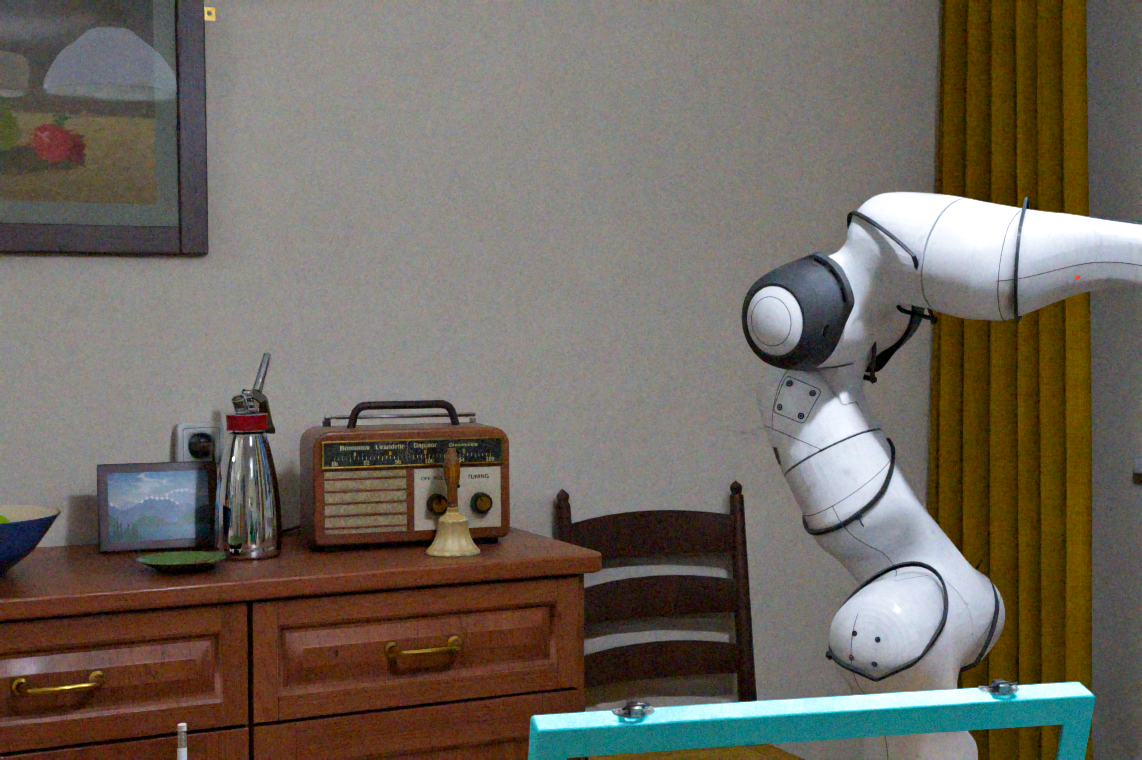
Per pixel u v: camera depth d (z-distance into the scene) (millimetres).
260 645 2274
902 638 1524
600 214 3010
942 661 1554
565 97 2971
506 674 2436
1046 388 2928
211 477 2574
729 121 3121
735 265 3137
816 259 1591
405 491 2530
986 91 3087
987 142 3090
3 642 2128
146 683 2210
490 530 2577
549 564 2445
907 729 985
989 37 3083
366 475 2510
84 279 2619
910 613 1536
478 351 2915
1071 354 2865
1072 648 2872
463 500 2560
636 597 3006
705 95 3096
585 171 2993
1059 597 2934
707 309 3114
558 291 2978
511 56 2923
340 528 2498
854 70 3239
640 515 3020
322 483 2490
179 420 2691
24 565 2394
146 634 2206
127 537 2517
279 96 2745
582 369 3005
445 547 2456
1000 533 3055
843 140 3234
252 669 2274
